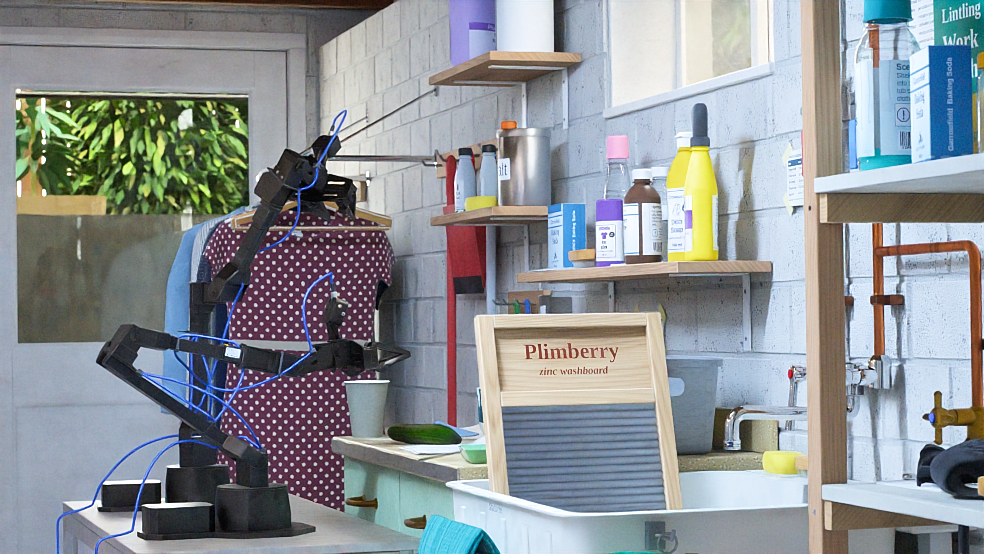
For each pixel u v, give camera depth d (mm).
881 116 2489
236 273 4078
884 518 2576
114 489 4059
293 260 5484
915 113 2417
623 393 3303
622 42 4196
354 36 6297
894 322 3033
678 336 3838
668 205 3616
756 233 3498
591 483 3250
